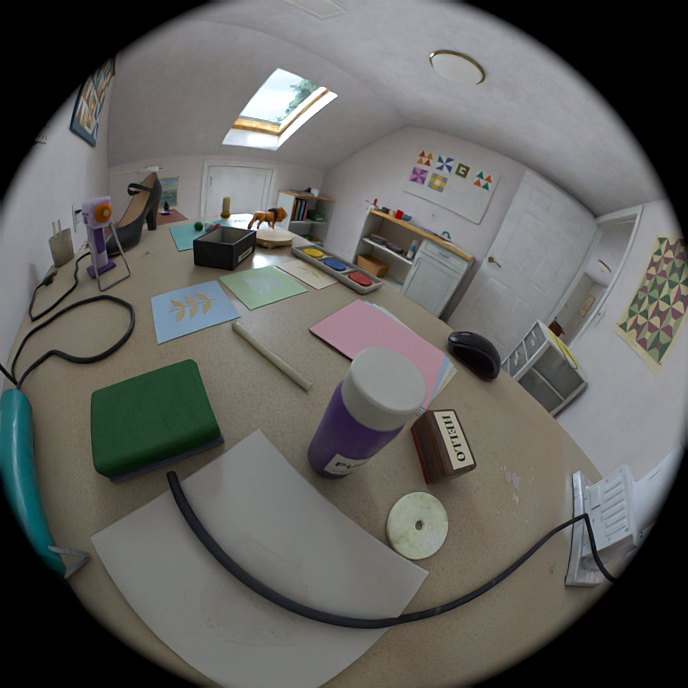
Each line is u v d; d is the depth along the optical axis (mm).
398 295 353
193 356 158
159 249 281
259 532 81
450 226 1940
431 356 242
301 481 109
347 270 363
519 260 1492
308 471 122
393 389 70
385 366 77
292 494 102
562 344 744
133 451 72
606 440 293
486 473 143
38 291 108
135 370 127
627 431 199
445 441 129
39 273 118
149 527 57
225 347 176
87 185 332
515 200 1253
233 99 796
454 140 1395
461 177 1572
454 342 261
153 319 171
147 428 84
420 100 931
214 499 86
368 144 2007
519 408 223
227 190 1850
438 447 126
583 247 940
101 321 142
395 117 1442
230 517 82
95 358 111
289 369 179
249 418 137
